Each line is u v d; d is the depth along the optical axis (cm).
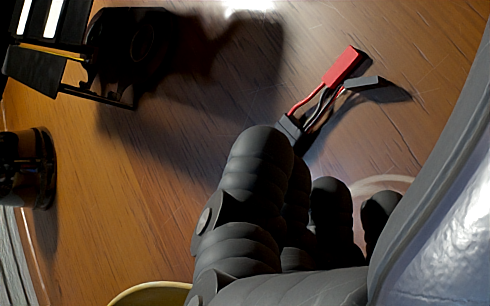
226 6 19.1
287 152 7.5
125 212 24.5
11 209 40.4
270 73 17.3
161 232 22.1
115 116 25.5
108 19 26.0
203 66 20.1
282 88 16.9
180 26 21.4
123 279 24.8
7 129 42.5
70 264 30.2
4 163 28.9
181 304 19.1
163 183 22.0
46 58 18.8
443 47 12.5
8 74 23.0
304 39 16.2
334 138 15.3
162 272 22.1
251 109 18.0
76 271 29.5
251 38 18.1
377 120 14.1
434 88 12.7
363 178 14.5
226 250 5.9
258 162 7.2
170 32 21.3
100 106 26.8
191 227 20.5
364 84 13.6
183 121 21.0
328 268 9.5
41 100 34.7
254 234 6.3
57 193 31.7
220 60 19.3
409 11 13.2
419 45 13.1
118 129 25.2
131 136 24.2
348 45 14.9
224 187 7.2
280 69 17.0
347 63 14.5
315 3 15.8
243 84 18.3
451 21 12.2
